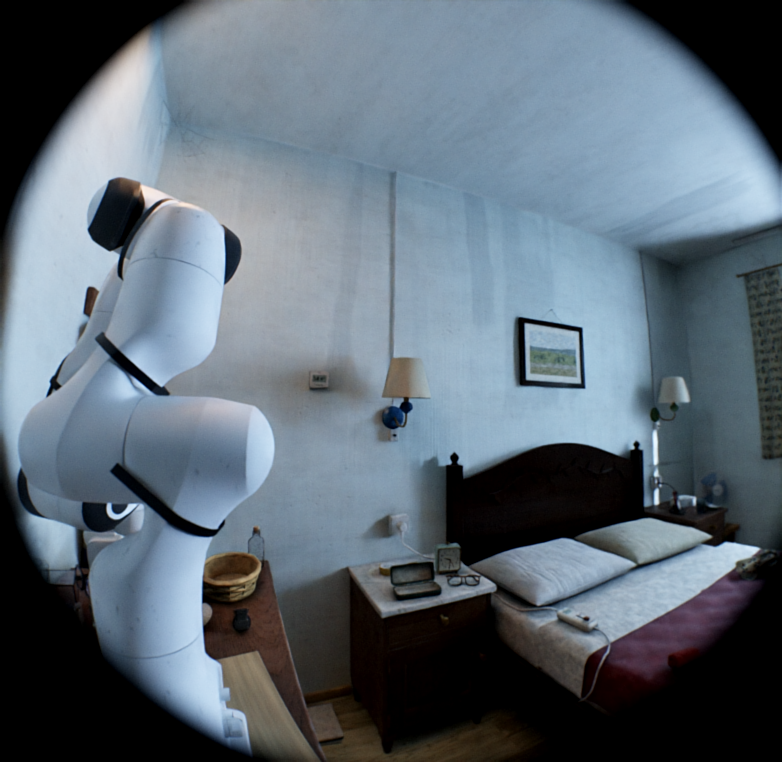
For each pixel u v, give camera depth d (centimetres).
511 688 119.5
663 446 250.2
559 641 106.5
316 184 164.8
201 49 107.8
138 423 31.5
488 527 174.3
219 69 117.6
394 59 118.0
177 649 30.4
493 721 126.5
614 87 123.6
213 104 134.2
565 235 230.1
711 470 235.6
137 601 28.9
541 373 205.3
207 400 35.9
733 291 245.7
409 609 117.3
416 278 180.8
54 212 63.2
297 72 122.2
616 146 156.6
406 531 159.8
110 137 84.9
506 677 122.7
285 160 159.9
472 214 200.1
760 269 222.0
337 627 145.5
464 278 192.8
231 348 142.2
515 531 180.6
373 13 100.3
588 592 141.7
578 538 191.0
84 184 75.2
